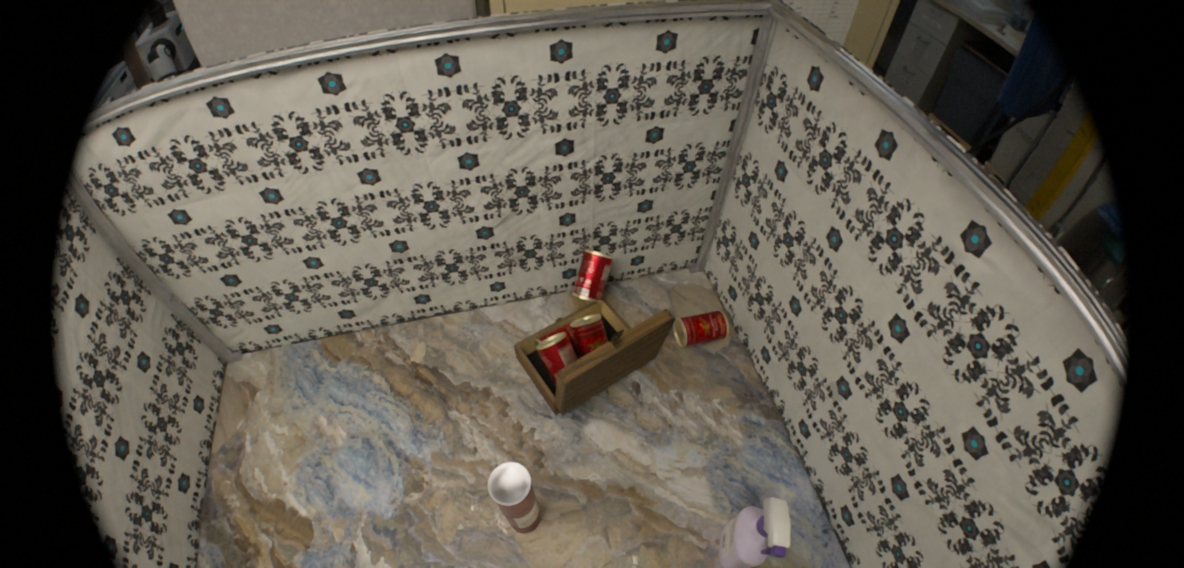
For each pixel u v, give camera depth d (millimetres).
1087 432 389
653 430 1017
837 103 677
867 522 784
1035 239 408
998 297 486
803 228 833
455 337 1154
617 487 943
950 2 2677
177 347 922
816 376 881
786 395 1004
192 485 872
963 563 576
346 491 925
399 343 1142
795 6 904
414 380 1082
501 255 1081
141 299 830
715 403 1057
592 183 984
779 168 863
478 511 911
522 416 1033
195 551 824
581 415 1036
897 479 696
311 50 621
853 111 650
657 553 869
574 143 893
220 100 652
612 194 1023
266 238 878
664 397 1064
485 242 1036
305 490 922
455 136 818
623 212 1071
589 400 1057
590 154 924
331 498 916
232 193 782
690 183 1052
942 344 578
